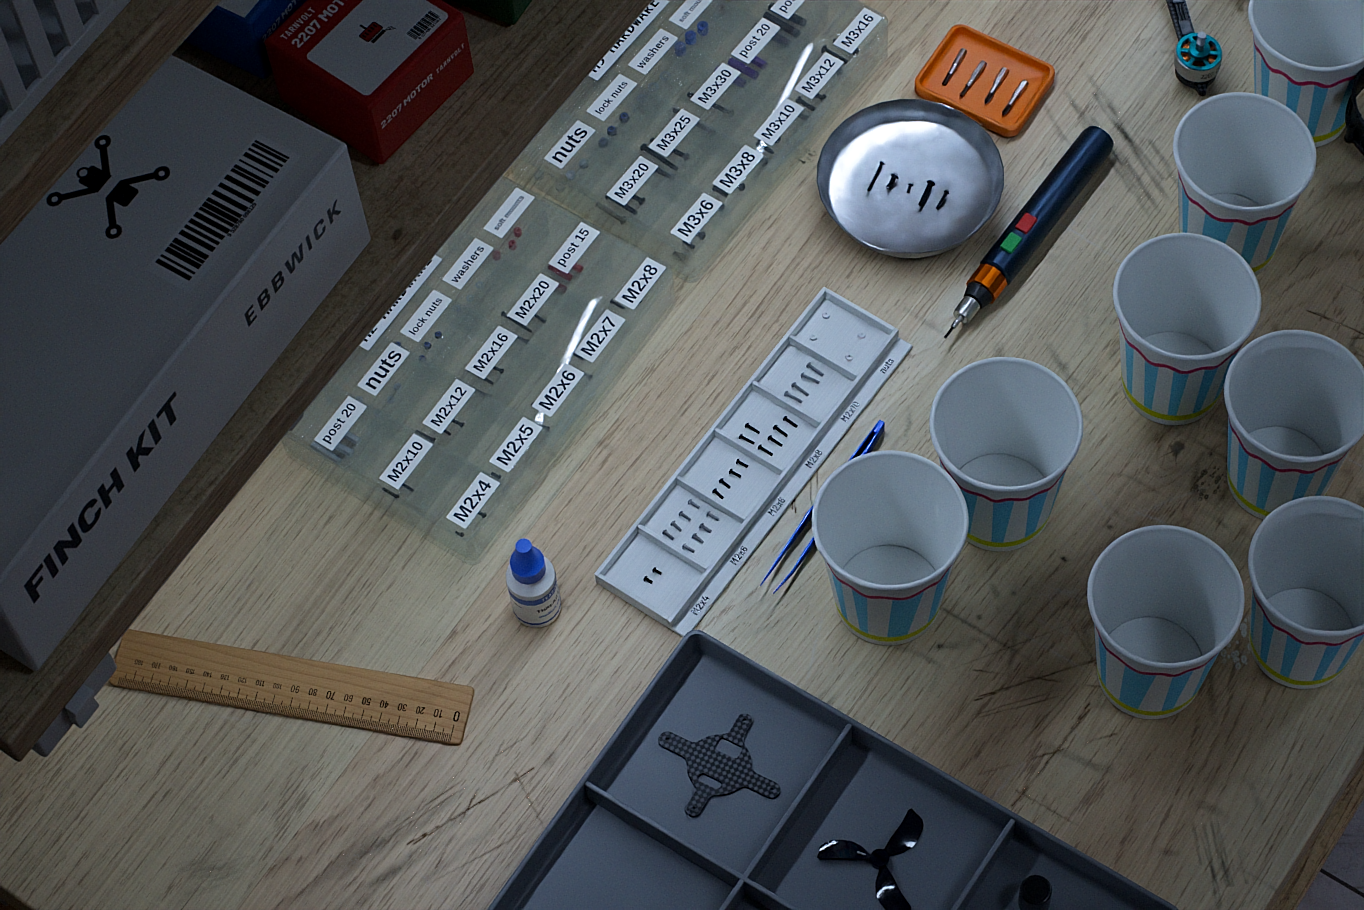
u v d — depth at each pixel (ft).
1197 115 5.217
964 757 4.992
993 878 4.888
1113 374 5.312
